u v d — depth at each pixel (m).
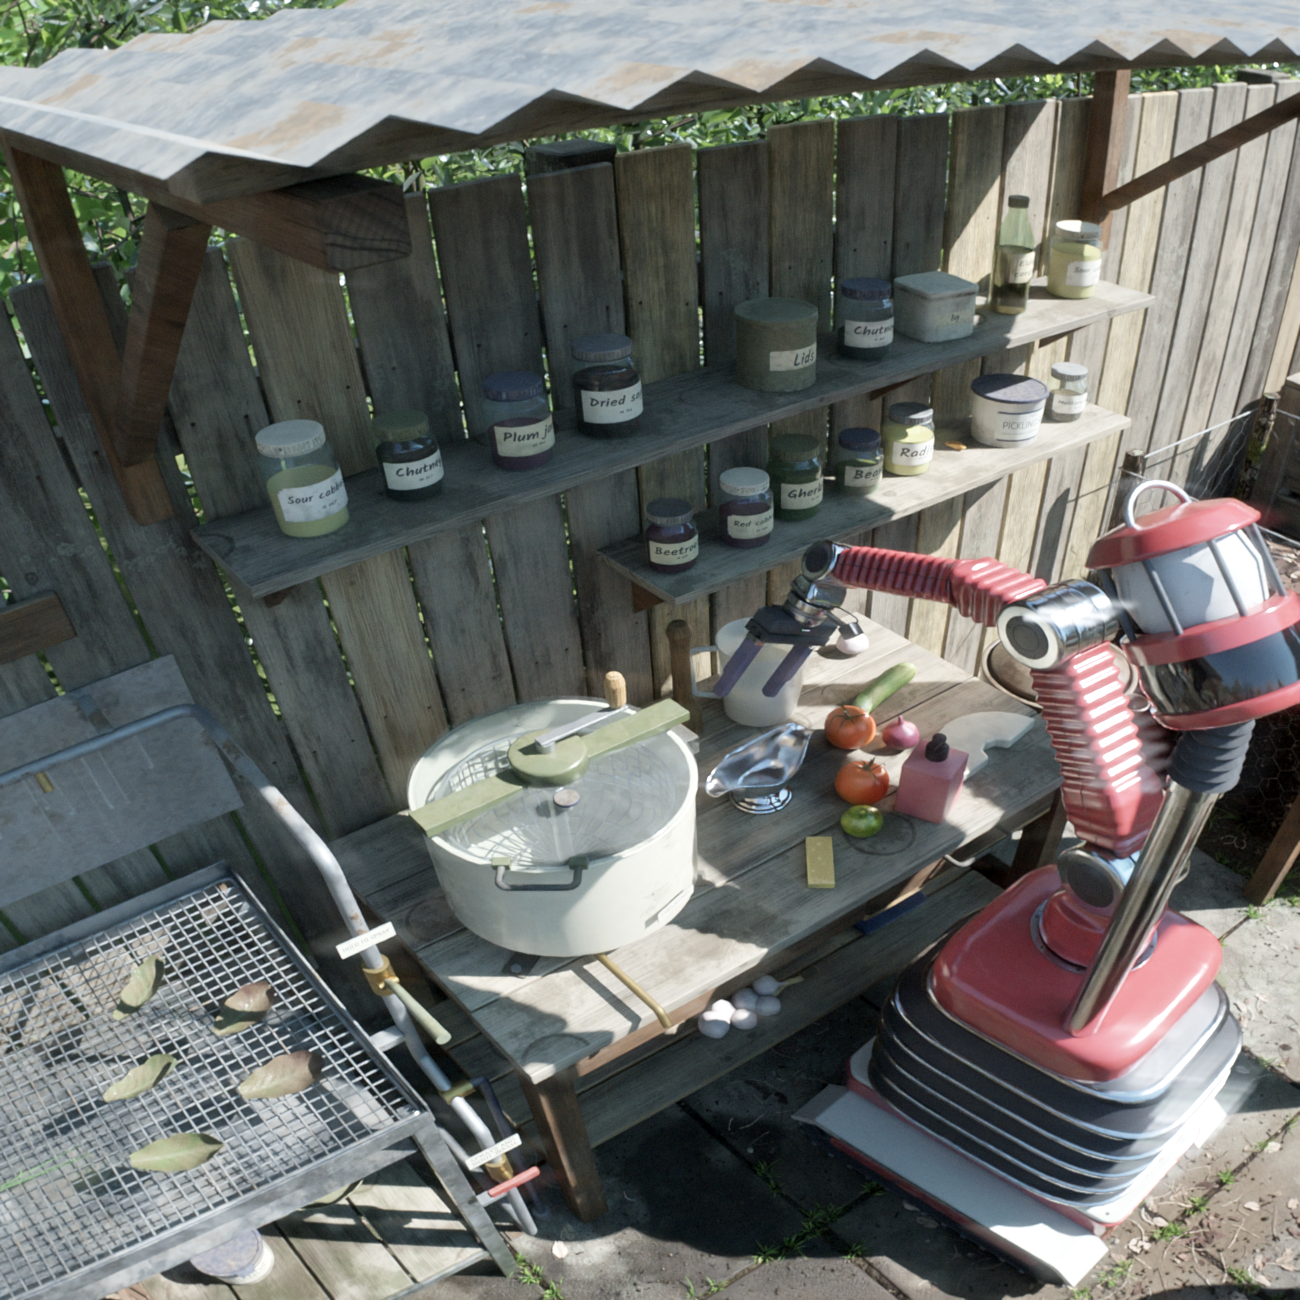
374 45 0.718
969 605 1.485
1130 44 0.693
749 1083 2.314
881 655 2.250
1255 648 0.963
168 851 1.762
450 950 1.710
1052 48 0.661
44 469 1.307
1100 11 0.848
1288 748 2.597
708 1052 2.135
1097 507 2.776
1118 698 1.415
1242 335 2.721
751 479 1.805
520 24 0.815
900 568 1.582
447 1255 1.824
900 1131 2.050
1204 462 2.982
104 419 1.259
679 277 1.674
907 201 1.831
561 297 1.583
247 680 1.664
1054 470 2.563
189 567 1.501
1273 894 2.619
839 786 1.902
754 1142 2.202
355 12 1.003
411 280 1.438
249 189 0.535
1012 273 1.888
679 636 1.884
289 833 1.889
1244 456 3.119
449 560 1.751
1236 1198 2.007
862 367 1.772
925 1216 2.044
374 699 1.829
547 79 0.573
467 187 1.399
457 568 1.769
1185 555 0.978
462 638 1.859
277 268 1.327
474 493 1.489
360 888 1.816
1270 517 3.150
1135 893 1.260
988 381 2.122
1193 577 0.976
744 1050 2.135
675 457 1.889
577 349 1.510
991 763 1.992
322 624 1.686
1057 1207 1.872
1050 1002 1.540
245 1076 1.640
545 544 1.843
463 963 1.689
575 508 1.834
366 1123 1.544
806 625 1.769
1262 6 1.052
